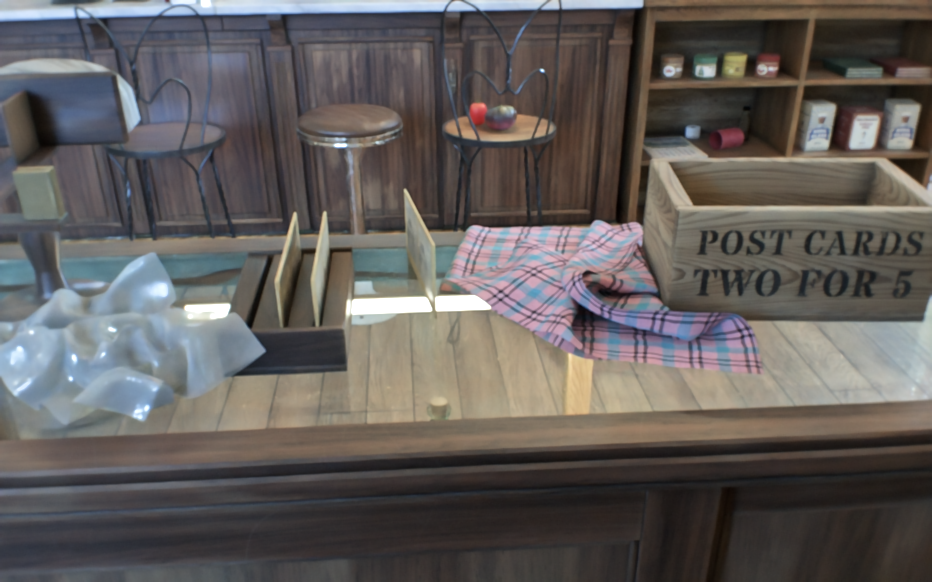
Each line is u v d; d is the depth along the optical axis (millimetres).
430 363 2831
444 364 2824
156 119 3224
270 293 863
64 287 893
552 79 3252
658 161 976
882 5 3105
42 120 865
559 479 705
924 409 747
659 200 931
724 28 3508
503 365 2816
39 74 846
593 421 733
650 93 3615
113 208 3386
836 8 3125
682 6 3061
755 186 989
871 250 852
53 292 886
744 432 718
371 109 2859
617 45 3198
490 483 703
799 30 3224
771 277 869
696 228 846
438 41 3168
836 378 2736
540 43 3193
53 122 867
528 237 1099
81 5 2995
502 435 716
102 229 3428
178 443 710
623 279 930
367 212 3464
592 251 1024
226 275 1080
